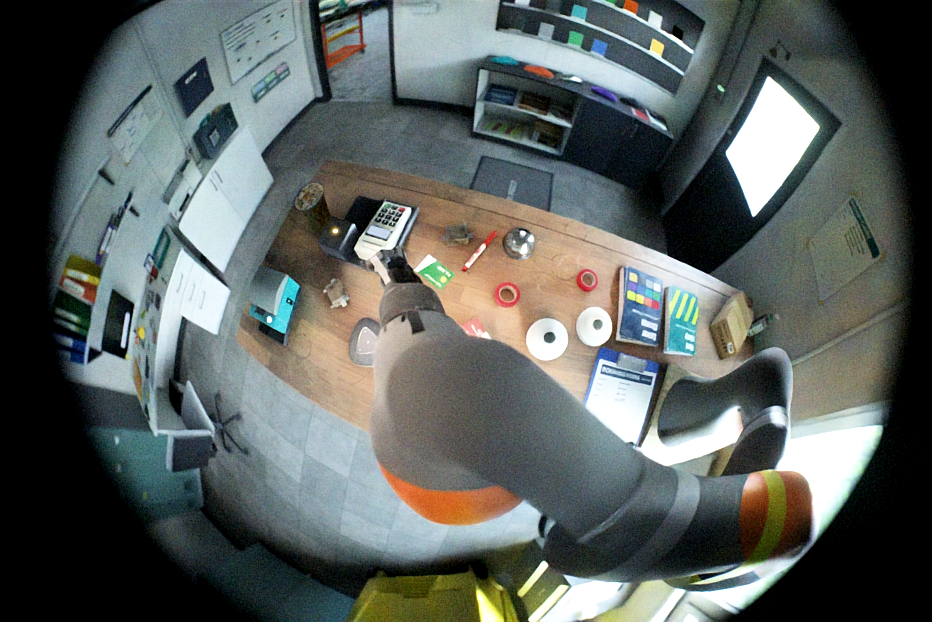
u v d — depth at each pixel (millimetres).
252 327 550
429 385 133
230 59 809
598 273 734
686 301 690
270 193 1864
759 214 799
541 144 2227
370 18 5285
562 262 739
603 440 114
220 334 1231
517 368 152
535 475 95
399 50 1878
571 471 96
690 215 1642
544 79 1650
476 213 785
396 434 121
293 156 2083
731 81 826
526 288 696
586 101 1652
